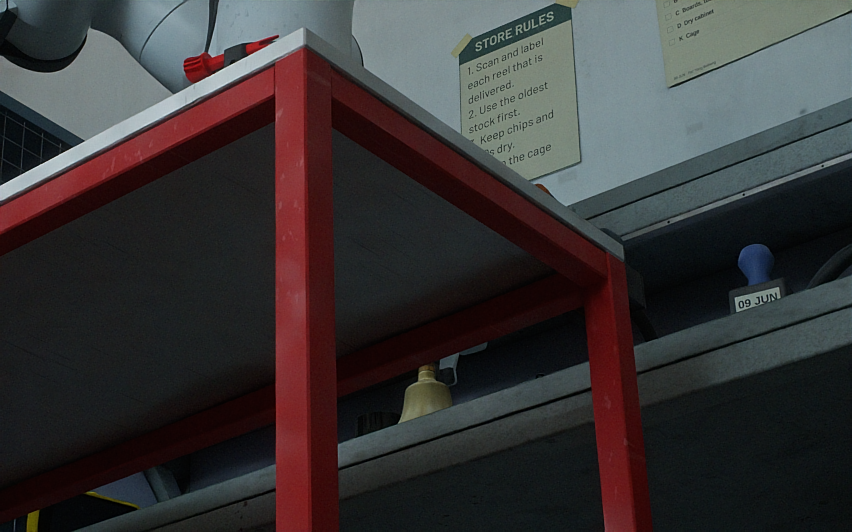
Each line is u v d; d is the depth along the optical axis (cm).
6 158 301.3
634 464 132.0
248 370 156.1
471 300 146.3
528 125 272.9
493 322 144.6
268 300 144.9
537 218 132.6
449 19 292.0
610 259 139.7
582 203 224.0
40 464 172.5
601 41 270.8
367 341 152.1
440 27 292.6
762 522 188.1
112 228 133.9
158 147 120.7
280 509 101.1
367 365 151.8
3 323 146.6
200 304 145.1
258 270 140.5
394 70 295.2
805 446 170.5
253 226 134.5
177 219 133.1
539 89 274.4
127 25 205.4
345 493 169.2
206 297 144.1
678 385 151.8
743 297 157.3
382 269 141.1
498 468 163.6
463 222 135.2
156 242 136.0
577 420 156.6
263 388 158.8
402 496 168.7
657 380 153.3
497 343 252.4
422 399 172.1
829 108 207.6
